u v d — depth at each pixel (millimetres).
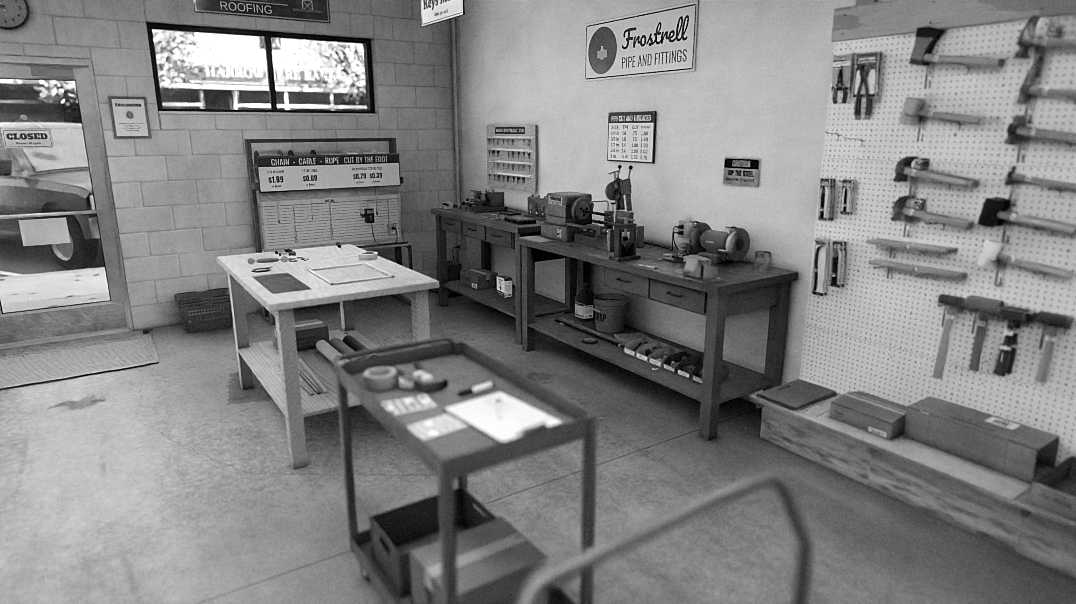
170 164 5483
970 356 2961
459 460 1647
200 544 2702
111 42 5102
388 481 3182
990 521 2703
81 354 4972
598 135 4944
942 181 2857
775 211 3758
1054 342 2648
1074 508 2369
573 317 5138
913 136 3035
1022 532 2610
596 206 5077
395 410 2024
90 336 5424
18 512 2931
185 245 5667
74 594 2413
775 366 3789
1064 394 2686
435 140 6725
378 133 6390
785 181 3678
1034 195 2678
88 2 4976
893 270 3185
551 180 5519
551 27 5237
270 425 3787
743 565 2565
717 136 4026
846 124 3291
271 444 3558
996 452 2701
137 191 5393
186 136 5506
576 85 5078
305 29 5846
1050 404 2731
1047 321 2644
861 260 3322
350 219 6021
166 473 3260
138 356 4925
